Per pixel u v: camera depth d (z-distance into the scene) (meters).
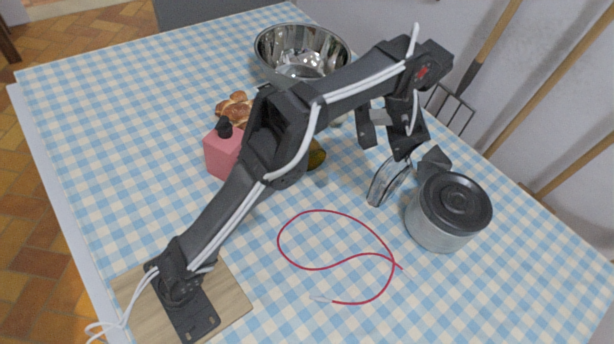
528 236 0.858
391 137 0.639
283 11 1.361
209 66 1.095
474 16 1.238
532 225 0.881
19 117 0.878
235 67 1.109
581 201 1.210
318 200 0.841
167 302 0.599
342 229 0.801
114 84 0.991
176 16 1.670
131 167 0.828
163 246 0.720
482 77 1.313
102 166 0.818
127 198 0.776
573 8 0.995
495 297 0.748
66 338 1.196
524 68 1.177
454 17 1.300
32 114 0.885
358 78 0.458
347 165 0.921
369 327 0.676
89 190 0.776
